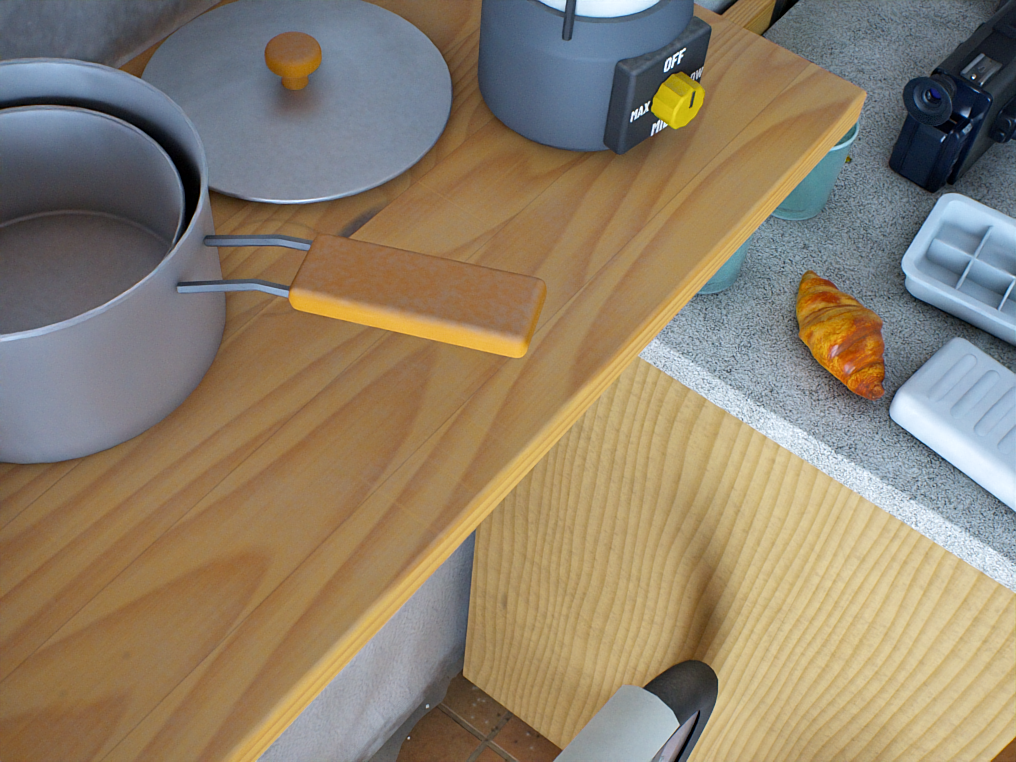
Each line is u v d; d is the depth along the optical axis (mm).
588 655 1539
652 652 1431
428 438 516
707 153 621
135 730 440
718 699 1404
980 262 1102
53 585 469
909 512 1000
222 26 641
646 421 1154
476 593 1629
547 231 585
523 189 599
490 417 524
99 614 464
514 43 577
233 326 543
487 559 1544
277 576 477
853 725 1262
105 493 493
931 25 1332
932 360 1028
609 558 1356
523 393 532
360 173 588
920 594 1063
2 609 463
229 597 471
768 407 1032
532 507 1390
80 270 547
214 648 459
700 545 1228
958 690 1115
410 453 512
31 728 438
